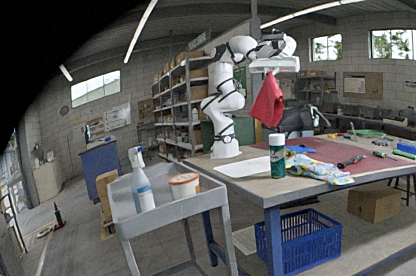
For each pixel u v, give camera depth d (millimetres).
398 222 2136
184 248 2290
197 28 4493
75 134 5305
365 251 1793
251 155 1536
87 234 2692
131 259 877
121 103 5804
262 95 935
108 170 3463
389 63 4271
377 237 1939
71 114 4936
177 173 1396
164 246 2335
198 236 2448
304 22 4963
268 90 903
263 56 964
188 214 929
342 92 5633
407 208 2372
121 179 1261
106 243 2463
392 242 1884
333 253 1694
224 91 1306
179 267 1757
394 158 1493
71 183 5438
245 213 2798
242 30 2289
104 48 3595
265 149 1653
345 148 1663
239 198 3146
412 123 4454
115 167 3516
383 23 3726
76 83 4481
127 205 1063
